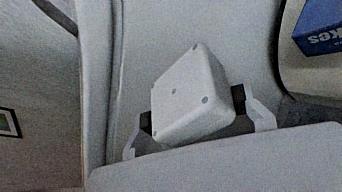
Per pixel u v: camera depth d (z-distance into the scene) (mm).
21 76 1274
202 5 304
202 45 106
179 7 285
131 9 253
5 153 1438
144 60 299
